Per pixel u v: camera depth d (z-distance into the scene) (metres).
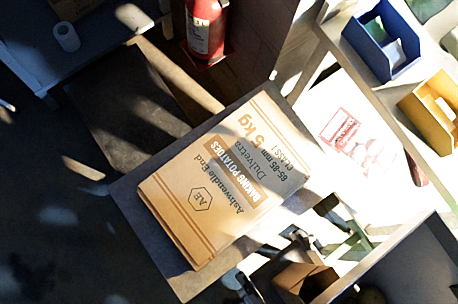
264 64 1.220
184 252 0.932
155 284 1.587
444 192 0.888
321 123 1.595
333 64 1.731
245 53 1.301
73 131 1.712
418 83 0.933
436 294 0.649
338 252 1.099
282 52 1.091
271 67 1.188
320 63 1.095
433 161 0.888
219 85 1.787
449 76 0.856
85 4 1.518
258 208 0.967
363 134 1.538
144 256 1.610
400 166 1.578
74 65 1.522
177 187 0.964
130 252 1.610
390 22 0.925
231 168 0.985
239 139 1.005
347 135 1.539
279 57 1.115
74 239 1.604
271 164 0.996
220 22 1.120
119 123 1.463
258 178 0.985
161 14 1.604
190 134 1.107
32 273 1.558
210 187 0.970
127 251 1.610
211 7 1.050
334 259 1.094
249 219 0.959
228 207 0.962
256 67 1.290
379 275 0.726
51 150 1.685
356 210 1.520
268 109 1.031
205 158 0.987
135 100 1.489
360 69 0.929
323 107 1.613
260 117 1.024
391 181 1.560
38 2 1.578
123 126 1.462
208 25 1.108
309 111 1.604
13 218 1.603
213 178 0.976
